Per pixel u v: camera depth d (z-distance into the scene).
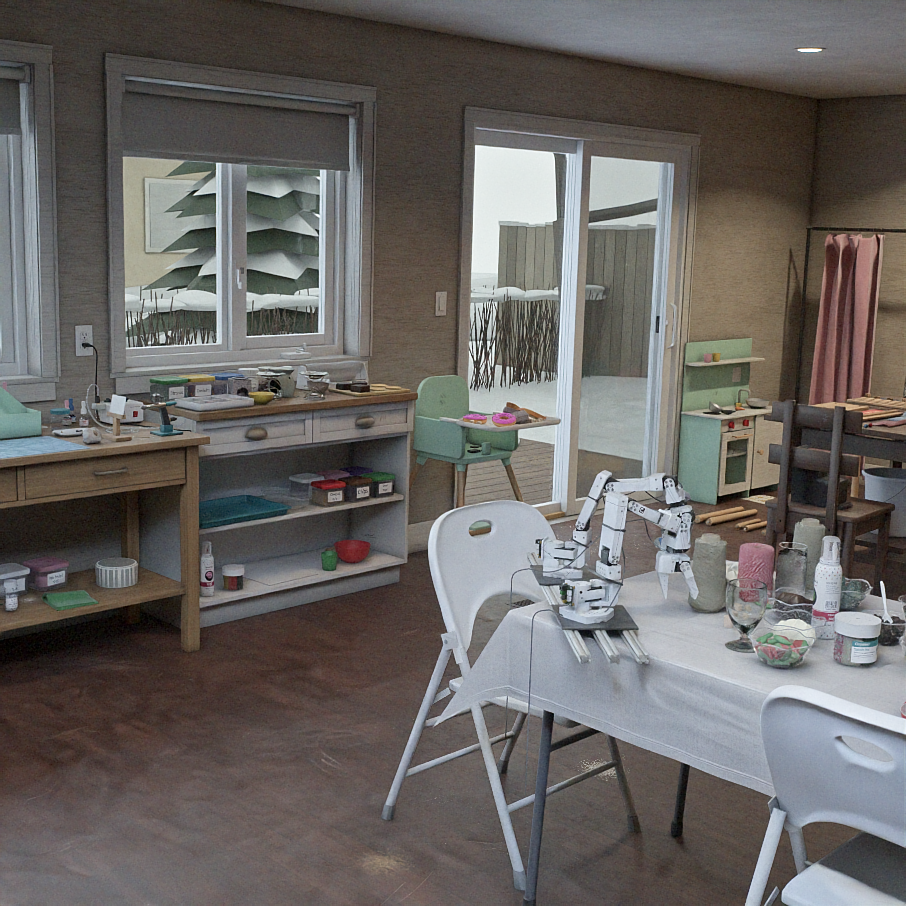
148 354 5.173
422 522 6.213
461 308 6.171
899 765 1.958
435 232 6.003
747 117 7.655
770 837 2.271
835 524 5.190
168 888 3.020
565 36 5.851
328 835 3.305
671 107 7.125
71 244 4.726
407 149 5.808
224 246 5.354
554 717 2.991
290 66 5.295
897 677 2.435
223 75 5.062
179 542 4.879
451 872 3.134
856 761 2.018
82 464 4.264
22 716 4.027
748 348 7.972
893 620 2.653
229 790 3.548
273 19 5.203
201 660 4.587
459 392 5.907
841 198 8.140
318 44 5.378
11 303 4.736
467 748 3.528
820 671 2.456
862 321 7.720
